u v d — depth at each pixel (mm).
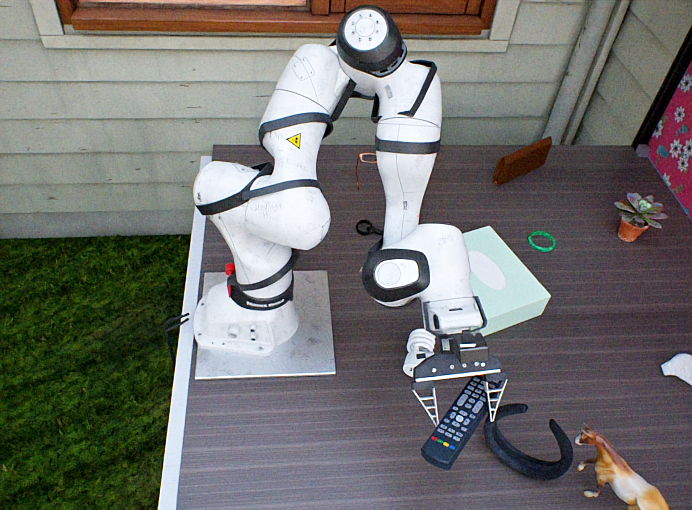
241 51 2048
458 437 950
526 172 1732
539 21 2072
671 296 1443
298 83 1024
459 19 2018
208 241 1473
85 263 2492
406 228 1100
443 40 2064
